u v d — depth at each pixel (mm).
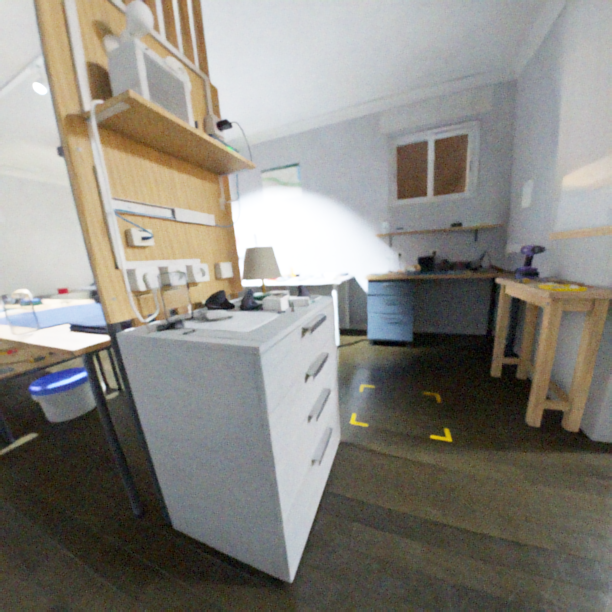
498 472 921
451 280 2432
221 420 555
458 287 2424
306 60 1718
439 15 1396
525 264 1400
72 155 531
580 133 1104
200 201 896
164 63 582
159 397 623
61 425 1383
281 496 560
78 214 573
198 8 850
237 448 560
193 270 819
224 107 2207
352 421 1289
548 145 1522
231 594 616
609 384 956
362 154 2446
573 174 1157
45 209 3442
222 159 836
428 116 2159
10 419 1457
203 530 717
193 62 842
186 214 817
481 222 2089
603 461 915
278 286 3170
